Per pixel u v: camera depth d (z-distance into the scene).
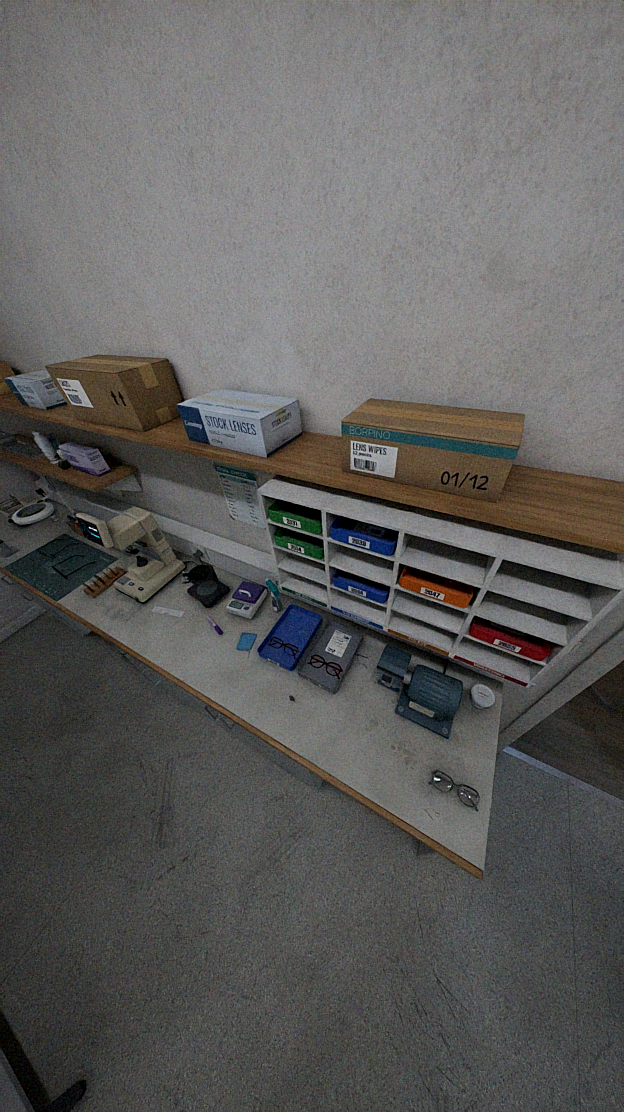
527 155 0.435
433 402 0.696
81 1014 1.131
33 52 0.631
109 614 1.383
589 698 1.864
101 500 1.873
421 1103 0.981
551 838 1.419
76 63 0.609
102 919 1.299
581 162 0.418
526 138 0.426
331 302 0.665
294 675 1.132
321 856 1.409
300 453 0.791
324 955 1.204
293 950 1.216
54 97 0.664
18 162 0.797
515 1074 1.009
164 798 1.596
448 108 0.441
